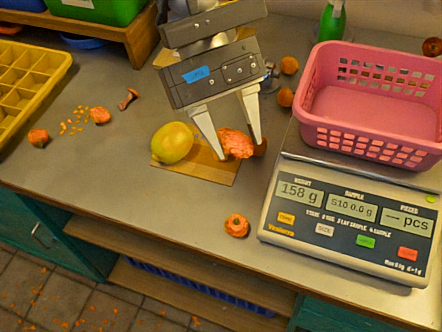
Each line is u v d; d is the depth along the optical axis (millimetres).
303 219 628
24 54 981
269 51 962
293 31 998
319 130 663
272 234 634
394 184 617
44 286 1514
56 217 1027
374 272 594
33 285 1520
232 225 663
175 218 714
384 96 695
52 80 903
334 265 639
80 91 937
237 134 560
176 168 774
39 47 980
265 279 660
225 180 747
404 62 637
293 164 655
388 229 597
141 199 745
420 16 904
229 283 941
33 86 960
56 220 1030
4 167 821
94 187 771
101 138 844
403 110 672
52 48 1047
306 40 973
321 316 740
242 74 522
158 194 748
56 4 912
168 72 499
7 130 820
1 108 884
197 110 524
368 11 947
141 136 838
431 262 574
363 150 601
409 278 576
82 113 892
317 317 754
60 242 1107
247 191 734
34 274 1547
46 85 892
